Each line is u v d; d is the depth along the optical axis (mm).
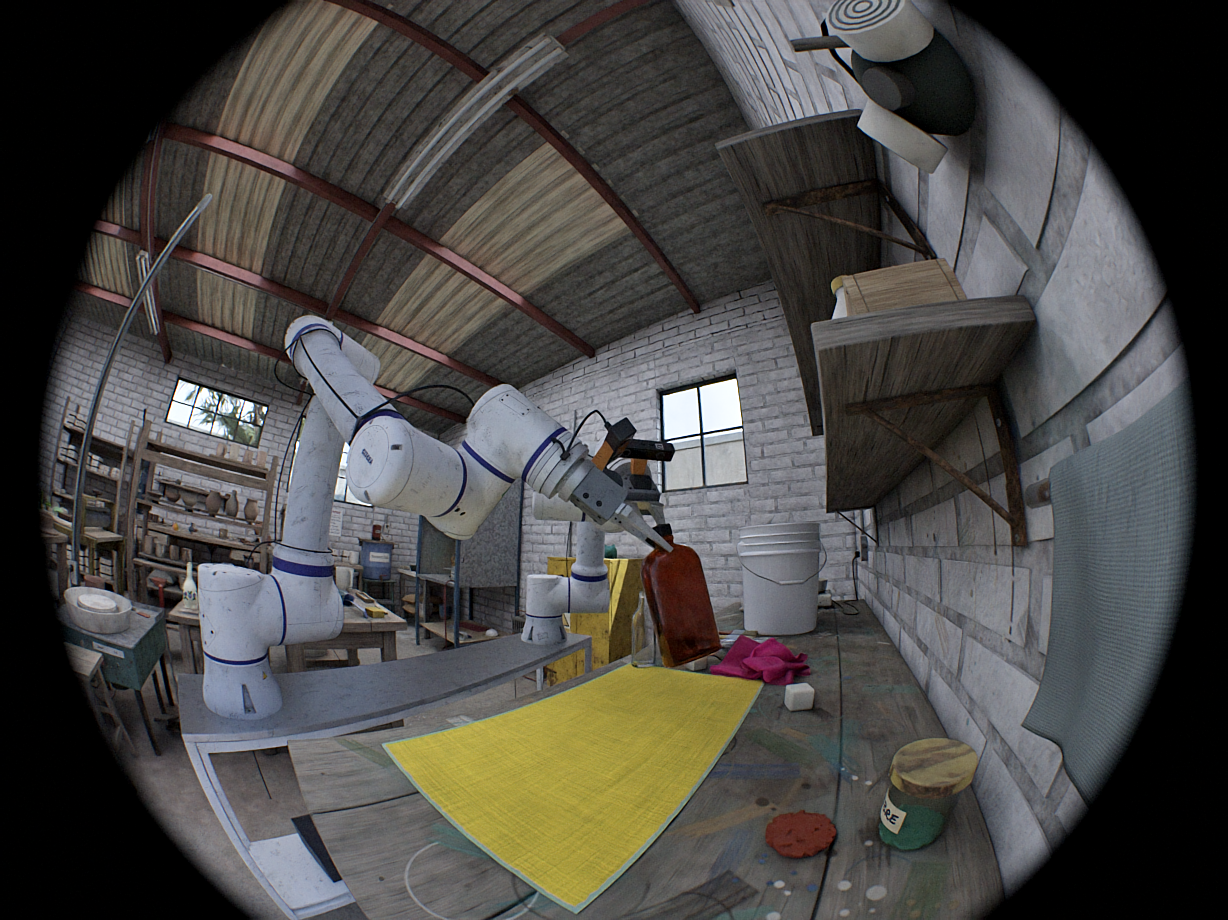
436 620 3491
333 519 3436
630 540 2651
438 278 2169
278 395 2860
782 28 154
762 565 1016
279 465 2870
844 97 188
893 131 99
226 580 317
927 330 152
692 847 176
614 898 118
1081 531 51
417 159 1019
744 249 2097
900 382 219
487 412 449
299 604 477
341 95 569
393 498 310
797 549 973
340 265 1764
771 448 2165
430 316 2599
